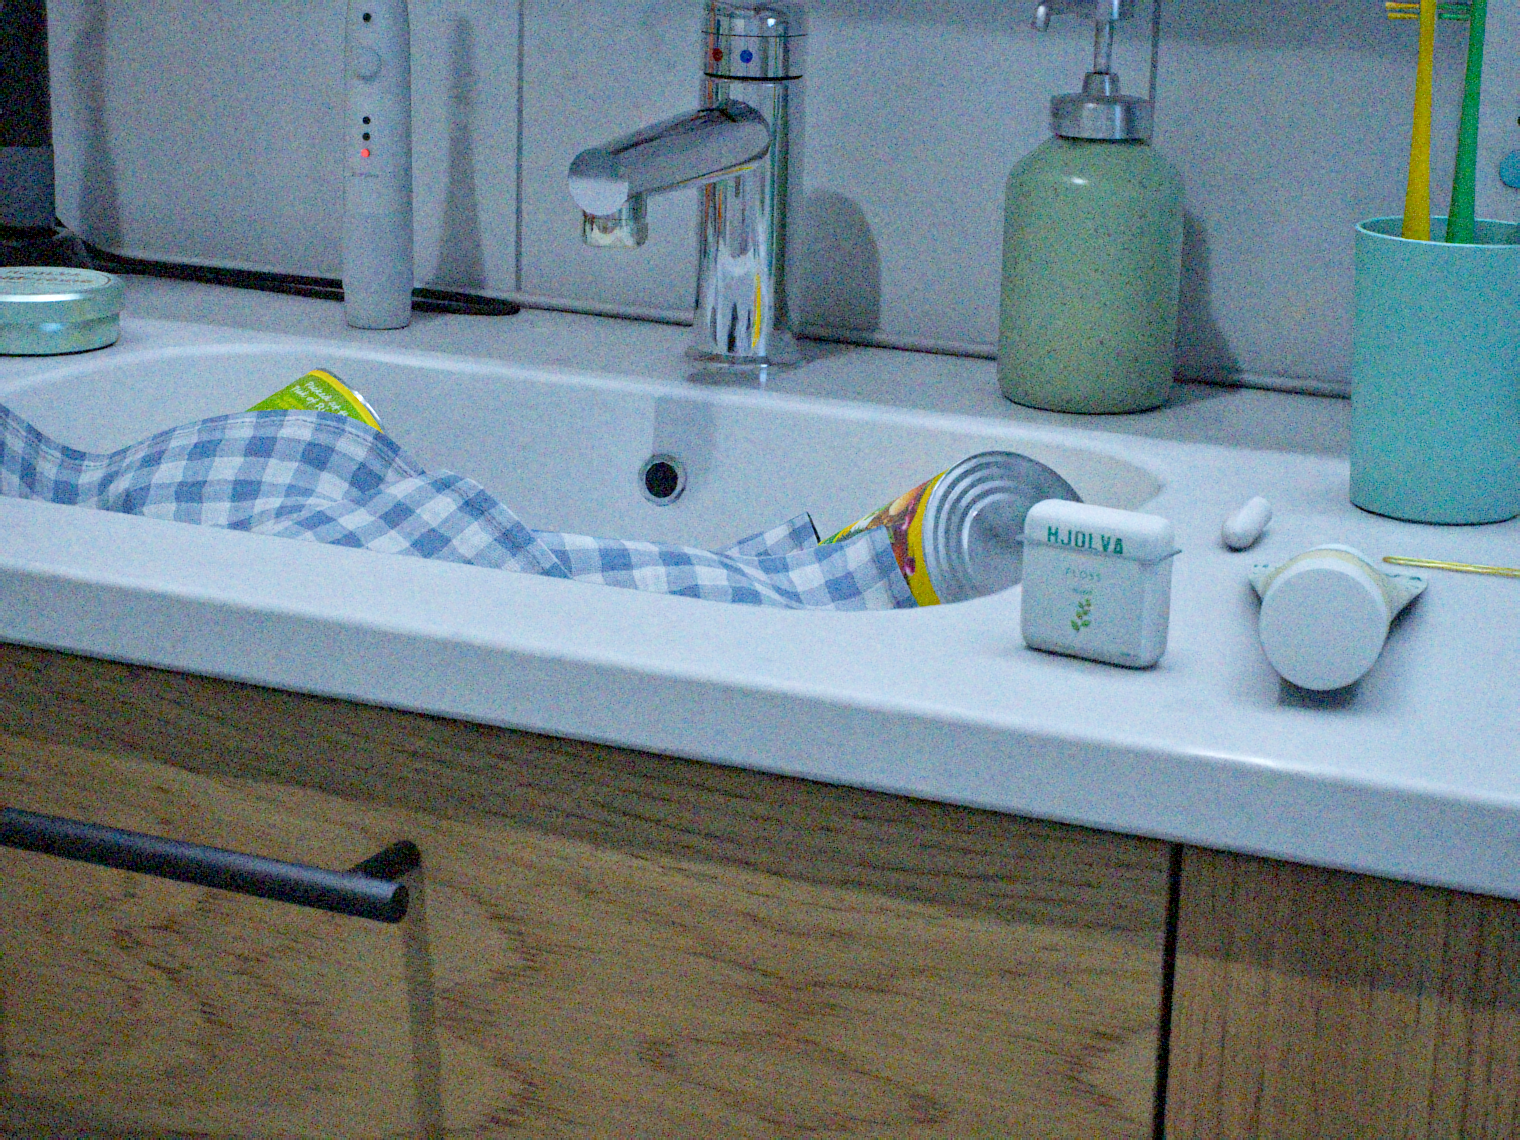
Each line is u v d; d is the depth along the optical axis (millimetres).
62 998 1020
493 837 938
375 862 931
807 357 1346
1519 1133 826
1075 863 861
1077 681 884
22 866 1015
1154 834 837
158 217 1525
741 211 1293
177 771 981
